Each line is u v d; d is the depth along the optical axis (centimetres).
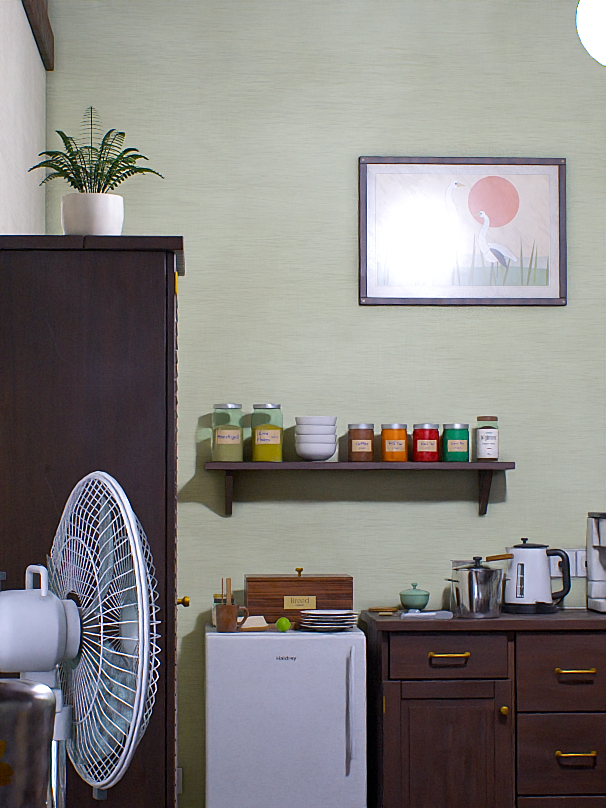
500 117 666.9
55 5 660.2
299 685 598.5
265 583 623.7
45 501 441.3
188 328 657.9
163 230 658.9
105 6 661.2
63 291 443.5
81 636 273.1
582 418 663.9
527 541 661.1
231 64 662.6
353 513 658.3
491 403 662.4
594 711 653.6
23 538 440.6
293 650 598.8
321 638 599.5
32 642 267.5
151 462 442.9
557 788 602.9
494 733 602.8
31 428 441.8
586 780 603.5
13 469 441.2
